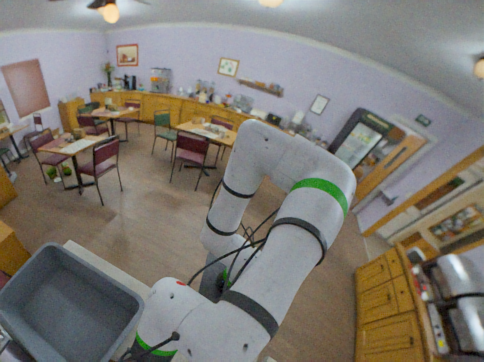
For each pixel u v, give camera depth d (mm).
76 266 712
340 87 1223
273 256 223
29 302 744
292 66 1434
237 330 210
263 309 201
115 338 681
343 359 1334
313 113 1843
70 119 3401
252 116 2454
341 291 1712
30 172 2846
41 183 2616
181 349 268
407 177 1260
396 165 1396
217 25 1436
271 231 256
